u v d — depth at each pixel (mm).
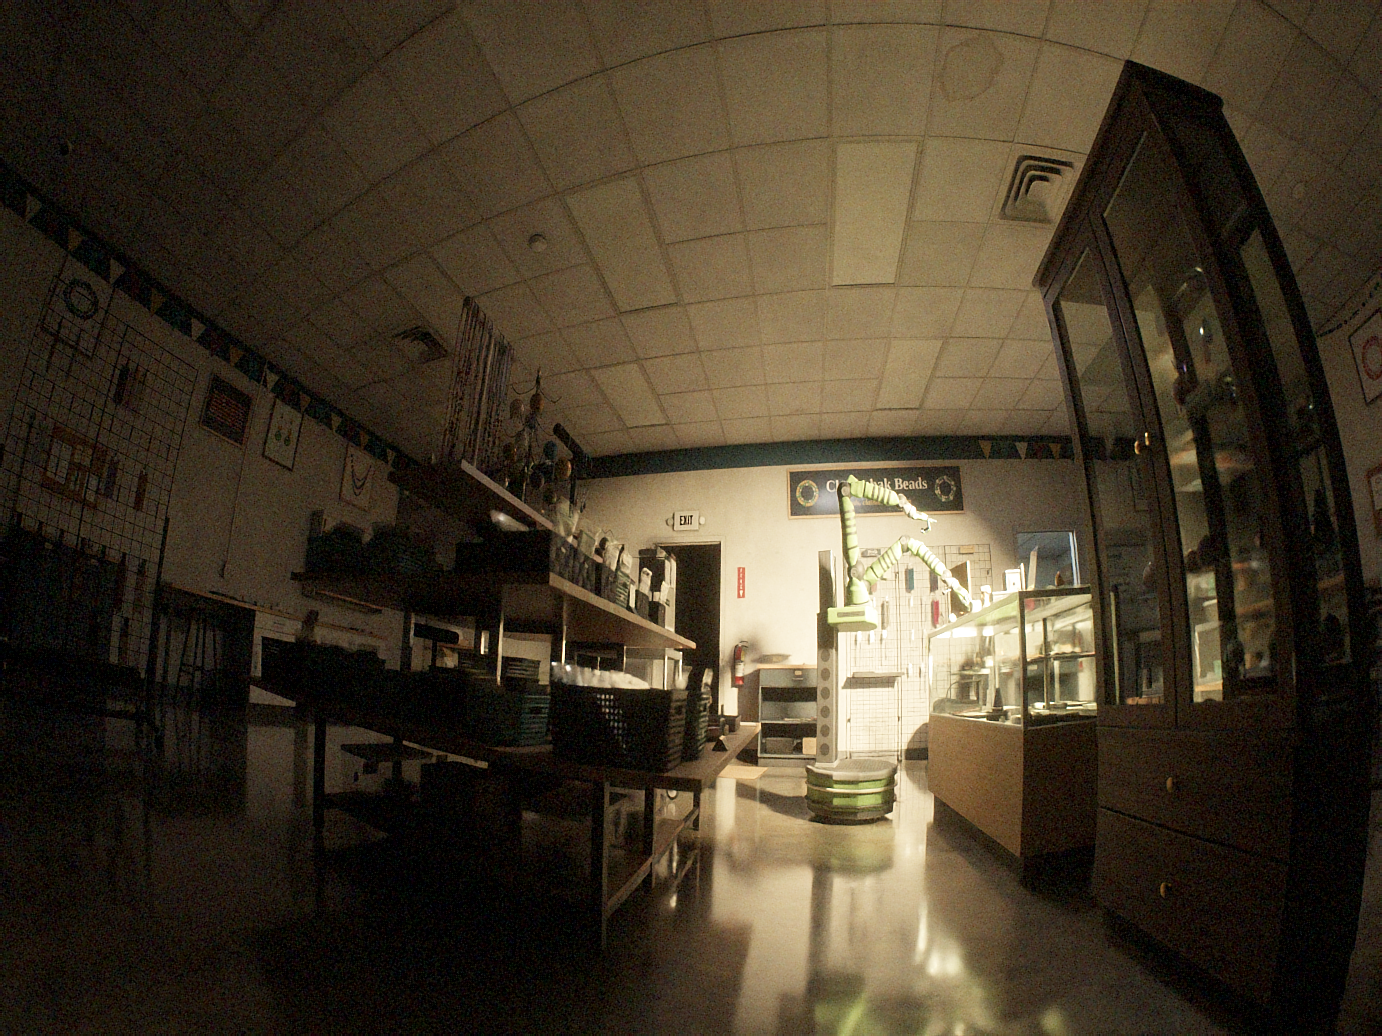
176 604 3044
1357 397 1298
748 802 3279
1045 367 3823
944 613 5022
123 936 485
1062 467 4849
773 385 4808
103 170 1465
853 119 2214
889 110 2113
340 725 4262
